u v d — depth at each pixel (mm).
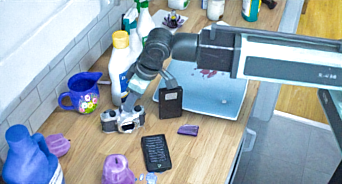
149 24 1427
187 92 1293
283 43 883
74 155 1134
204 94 1286
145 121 1244
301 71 878
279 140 2353
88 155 1136
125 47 1154
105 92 1341
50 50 604
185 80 1335
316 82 893
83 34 1317
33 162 859
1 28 489
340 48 857
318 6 3617
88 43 1372
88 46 1376
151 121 1244
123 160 987
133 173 1092
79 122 1234
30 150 851
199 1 1820
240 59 886
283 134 2390
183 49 910
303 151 2286
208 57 907
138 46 1330
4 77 512
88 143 1170
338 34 3259
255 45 878
